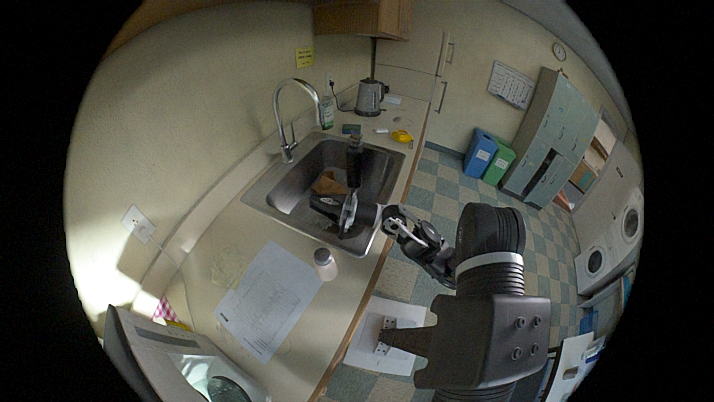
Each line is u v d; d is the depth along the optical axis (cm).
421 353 22.3
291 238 50.5
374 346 62.3
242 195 60.4
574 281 91.8
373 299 78.1
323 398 67.8
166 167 31.3
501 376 5.8
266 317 35.2
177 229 38.1
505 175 186.9
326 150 89.8
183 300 32.6
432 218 166.9
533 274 117.1
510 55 101.1
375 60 131.0
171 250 36.0
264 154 68.8
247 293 38.6
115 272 13.2
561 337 53.7
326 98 98.5
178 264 38.9
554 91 73.6
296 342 32.1
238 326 32.2
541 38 53.3
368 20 50.3
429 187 194.6
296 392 23.2
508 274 13.7
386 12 49.9
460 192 191.3
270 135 70.2
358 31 55.9
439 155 238.3
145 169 24.3
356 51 103.8
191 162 39.7
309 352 30.8
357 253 47.9
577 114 64.2
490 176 195.9
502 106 153.1
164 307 28.3
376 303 76.8
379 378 79.6
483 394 6.2
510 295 11.0
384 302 77.0
